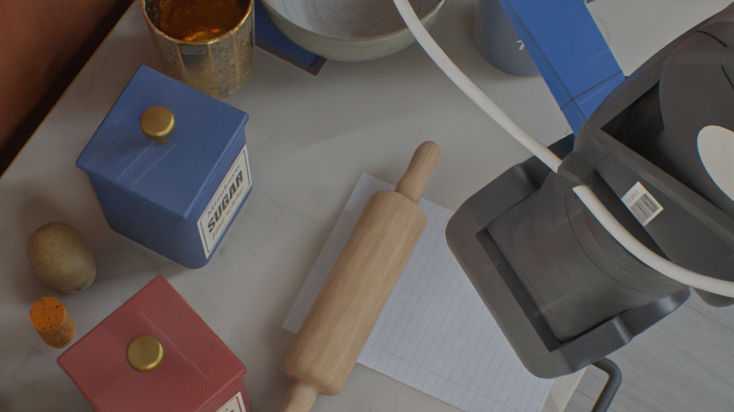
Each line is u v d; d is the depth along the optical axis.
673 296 0.521
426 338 0.878
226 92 0.926
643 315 0.515
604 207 0.393
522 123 0.941
